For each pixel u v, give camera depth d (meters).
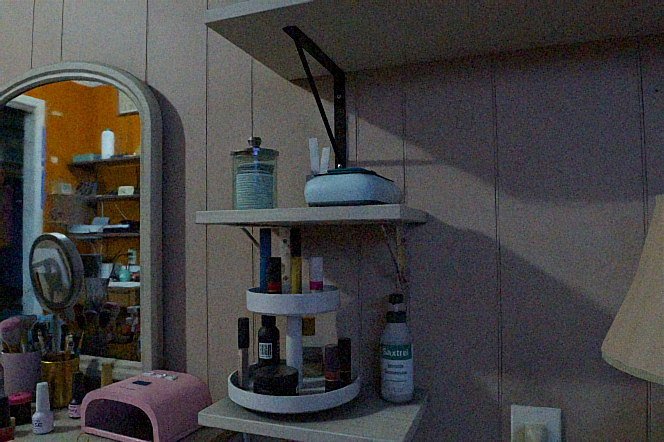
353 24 0.614
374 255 0.774
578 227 0.669
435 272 0.739
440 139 0.742
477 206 0.719
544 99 0.689
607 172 0.657
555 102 0.684
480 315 0.713
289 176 0.832
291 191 0.830
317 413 0.640
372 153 0.780
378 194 0.581
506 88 0.709
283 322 0.829
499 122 0.711
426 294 0.743
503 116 0.709
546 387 0.678
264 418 0.624
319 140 0.814
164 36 0.940
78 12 1.029
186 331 0.901
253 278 0.854
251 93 0.865
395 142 0.767
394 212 0.556
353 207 0.574
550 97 0.686
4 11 1.121
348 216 0.576
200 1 0.911
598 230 0.660
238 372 0.692
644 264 0.509
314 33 0.641
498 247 0.708
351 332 0.785
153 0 0.953
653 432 0.627
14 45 1.103
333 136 0.805
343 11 0.577
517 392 0.692
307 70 0.668
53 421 0.746
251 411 0.650
